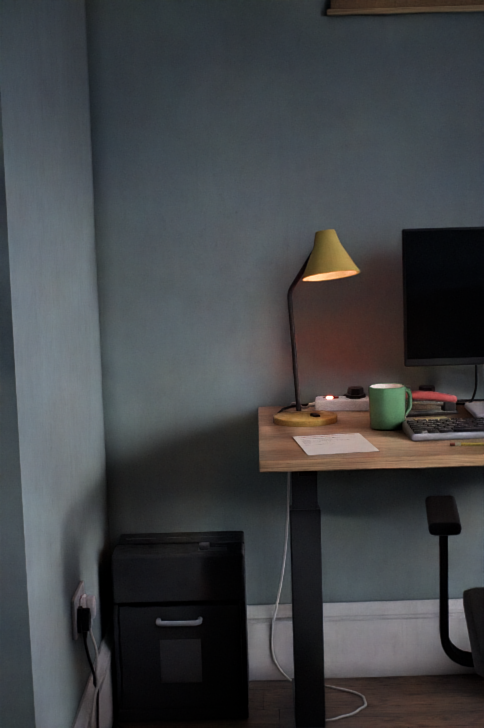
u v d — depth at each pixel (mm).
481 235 2963
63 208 2708
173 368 3277
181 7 3164
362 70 3181
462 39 3170
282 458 2558
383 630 3340
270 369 3277
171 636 3075
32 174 2339
